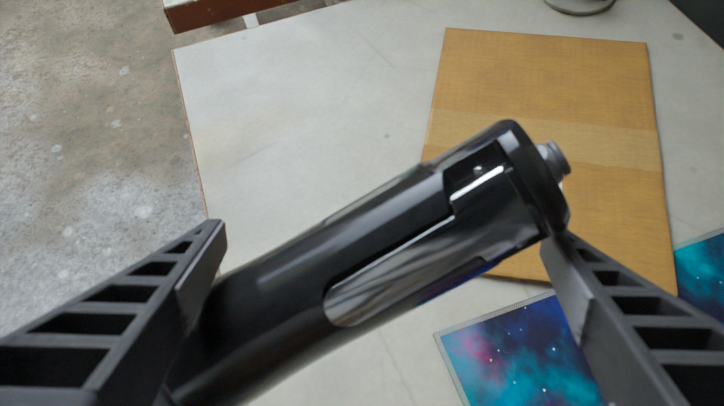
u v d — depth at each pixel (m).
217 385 0.133
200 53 0.598
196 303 0.124
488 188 0.114
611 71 0.531
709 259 0.413
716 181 0.456
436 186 0.120
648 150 0.472
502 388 0.372
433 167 0.128
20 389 0.083
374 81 0.553
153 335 0.103
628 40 0.559
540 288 0.415
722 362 0.090
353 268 0.125
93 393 0.083
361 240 0.123
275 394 0.385
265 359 0.131
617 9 0.587
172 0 0.657
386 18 0.608
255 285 0.132
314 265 0.126
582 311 0.113
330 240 0.127
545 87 0.525
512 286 0.417
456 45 0.568
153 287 0.114
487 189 0.114
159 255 0.125
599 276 0.120
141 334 0.098
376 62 0.569
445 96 0.528
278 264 0.132
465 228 0.115
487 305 0.410
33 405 0.081
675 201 0.448
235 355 0.130
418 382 0.382
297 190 0.484
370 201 0.128
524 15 0.593
